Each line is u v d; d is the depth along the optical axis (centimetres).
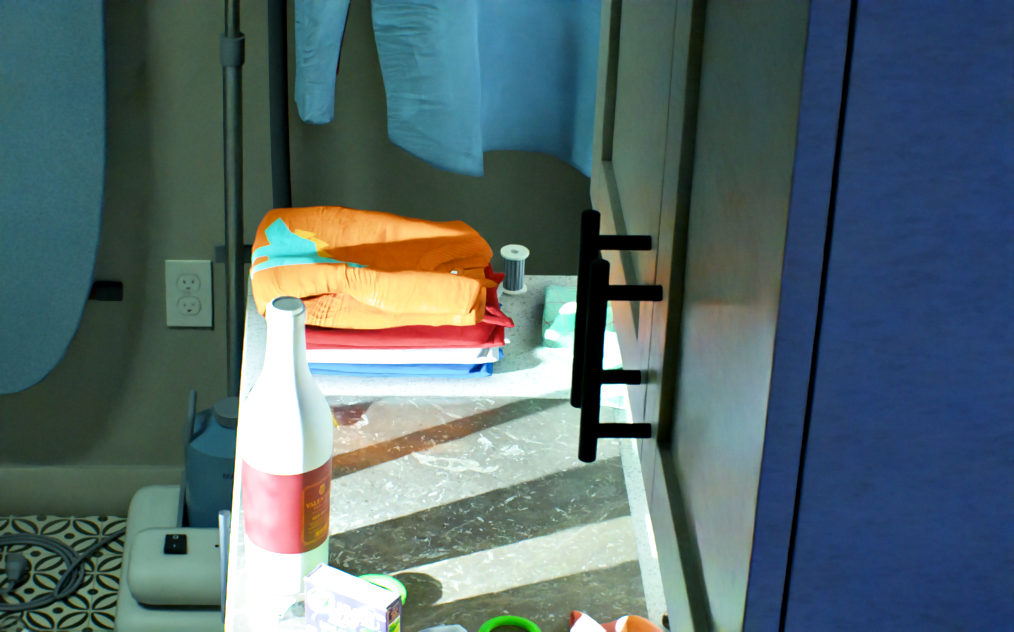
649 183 155.4
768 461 113.9
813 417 112.6
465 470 246.4
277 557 224.8
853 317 110.2
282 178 347.8
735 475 126.2
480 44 308.5
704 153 137.7
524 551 234.9
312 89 305.7
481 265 267.4
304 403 218.6
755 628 118.6
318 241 264.0
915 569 117.2
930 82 104.7
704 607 136.2
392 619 215.1
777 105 110.3
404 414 254.9
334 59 305.3
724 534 129.6
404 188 373.1
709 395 135.2
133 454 393.6
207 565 353.5
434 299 257.1
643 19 165.3
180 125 365.9
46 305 368.9
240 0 356.7
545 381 262.1
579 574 232.0
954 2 102.9
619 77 179.2
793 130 106.4
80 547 389.7
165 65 361.0
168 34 358.6
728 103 129.3
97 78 351.1
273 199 349.4
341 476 244.6
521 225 377.3
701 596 137.4
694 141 141.3
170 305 380.1
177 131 366.3
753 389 116.3
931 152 106.3
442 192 373.8
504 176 373.1
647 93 163.0
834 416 112.7
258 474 220.9
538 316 273.9
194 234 374.9
